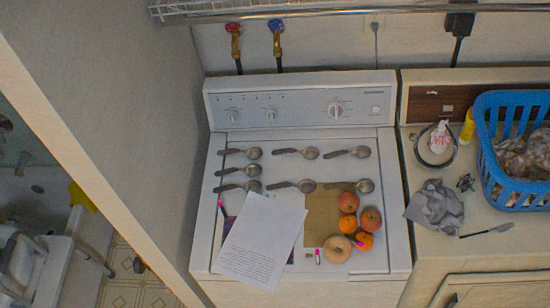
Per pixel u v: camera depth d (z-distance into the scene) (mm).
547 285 1393
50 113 759
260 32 1584
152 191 1197
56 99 756
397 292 1427
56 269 1839
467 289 1435
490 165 1164
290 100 1556
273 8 1496
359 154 1533
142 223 1122
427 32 1541
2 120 2035
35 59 695
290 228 1391
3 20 615
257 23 1551
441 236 1321
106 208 1043
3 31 615
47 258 1874
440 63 1657
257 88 1540
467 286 1411
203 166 1710
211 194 1500
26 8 668
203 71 1735
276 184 1484
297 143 1591
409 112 1549
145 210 1144
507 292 1452
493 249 1275
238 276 1320
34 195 2438
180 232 1416
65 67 785
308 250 1344
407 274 1299
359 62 1679
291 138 1607
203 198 1494
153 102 1218
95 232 2331
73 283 2086
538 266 1355
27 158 2259
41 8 708
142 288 2295
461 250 1286
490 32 1519
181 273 1407
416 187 1432
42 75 714
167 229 1300
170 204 1334
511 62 1626
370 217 1324
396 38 1573
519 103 1324
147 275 2337
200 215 1456
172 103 1374
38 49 702
